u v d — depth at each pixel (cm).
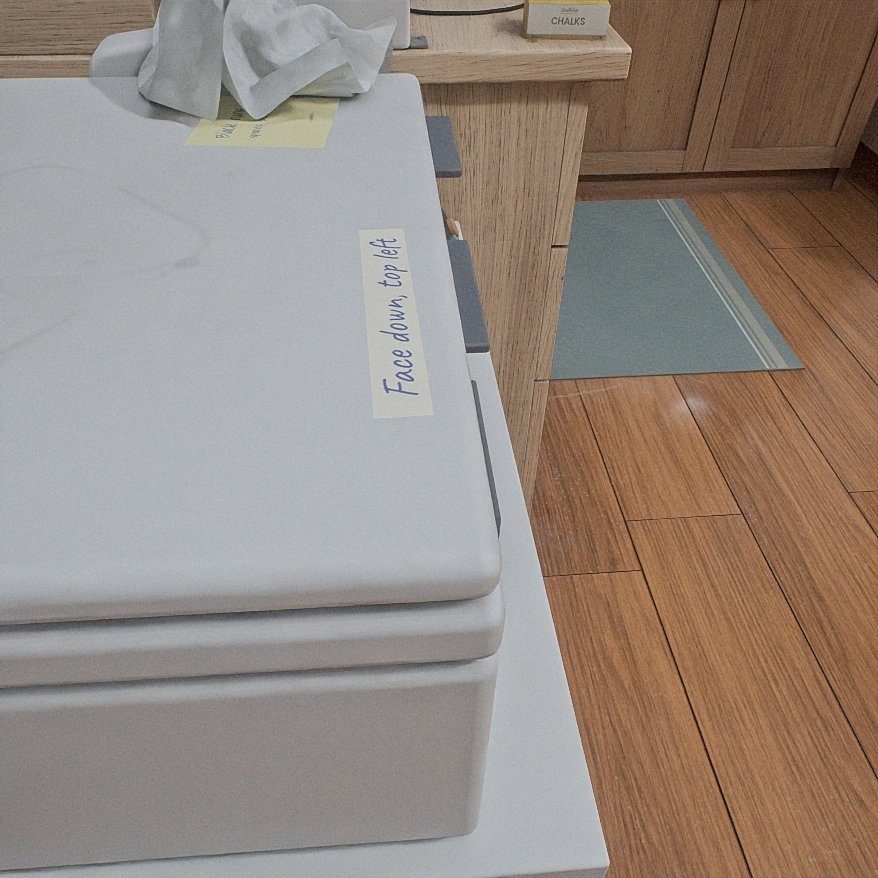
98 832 30.3
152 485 23.2
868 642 111.4
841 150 211.6
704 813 93.5
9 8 64.9
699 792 95.3
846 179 227.1
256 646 22.4
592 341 164.8
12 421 25.2
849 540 125.4
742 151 209.3
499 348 94.5
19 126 43.6
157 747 26.0
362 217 36.0
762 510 130.1
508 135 76.9
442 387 26.7
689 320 171.1
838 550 123.9
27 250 33.4
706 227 204.2
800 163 213.1
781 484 134.6
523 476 110.5
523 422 103.2
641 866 89.1
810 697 104.9
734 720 102.3
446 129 46.3
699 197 217.3
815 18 188.7
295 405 26.0
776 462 138.7
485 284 88.2
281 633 22.3
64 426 25.1
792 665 108.5
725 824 92.6
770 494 132.8
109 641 22.0
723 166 211.7
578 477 135.3
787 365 159.3
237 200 37.1
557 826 34.8
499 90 73.9
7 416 25.4
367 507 22.6
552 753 37.3
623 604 115.7
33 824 29.3
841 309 175.8
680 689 105.6
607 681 106.3
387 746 27.2
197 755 26.6
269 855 33.8
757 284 183.4
